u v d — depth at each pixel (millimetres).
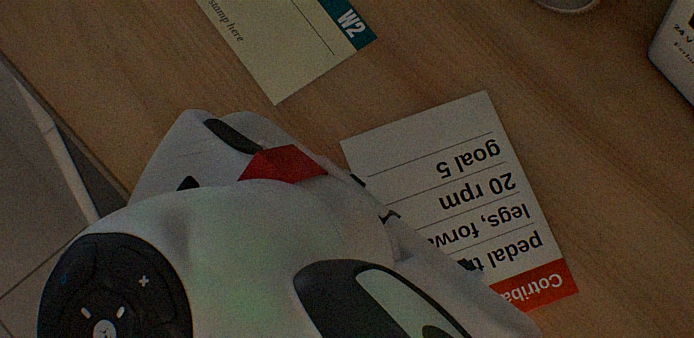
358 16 891
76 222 1656
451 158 853
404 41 887
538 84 877
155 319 437
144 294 439
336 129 862
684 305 823
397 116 866
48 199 1667
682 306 822
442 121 862
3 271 1631
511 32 891
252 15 890
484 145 857
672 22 823
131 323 442
